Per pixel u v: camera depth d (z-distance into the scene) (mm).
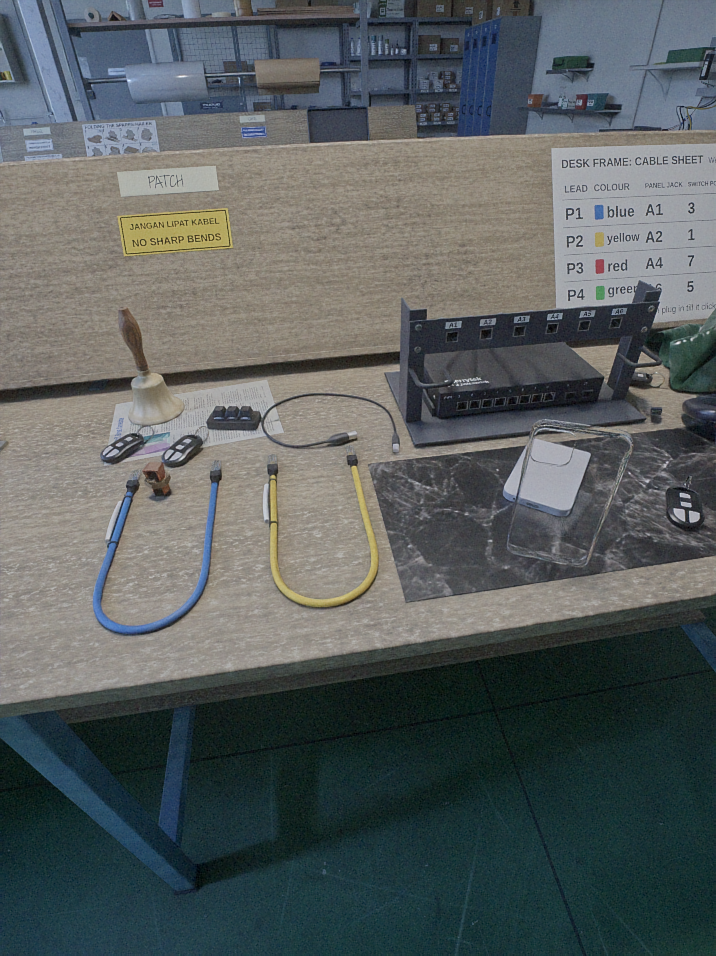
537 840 956
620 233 847
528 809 999
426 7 6031
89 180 734
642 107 3815
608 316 619
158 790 1047
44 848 965
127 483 586
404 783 1046
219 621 439
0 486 603
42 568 495
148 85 2889
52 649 421
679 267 871
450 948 836
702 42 3199
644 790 1018
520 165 807
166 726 1155
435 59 6679
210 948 844
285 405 738
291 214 778
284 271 792
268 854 952
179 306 782
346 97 6450
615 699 1174
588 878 905
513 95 5398
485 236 821
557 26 4764
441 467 605
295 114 2921
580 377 677
